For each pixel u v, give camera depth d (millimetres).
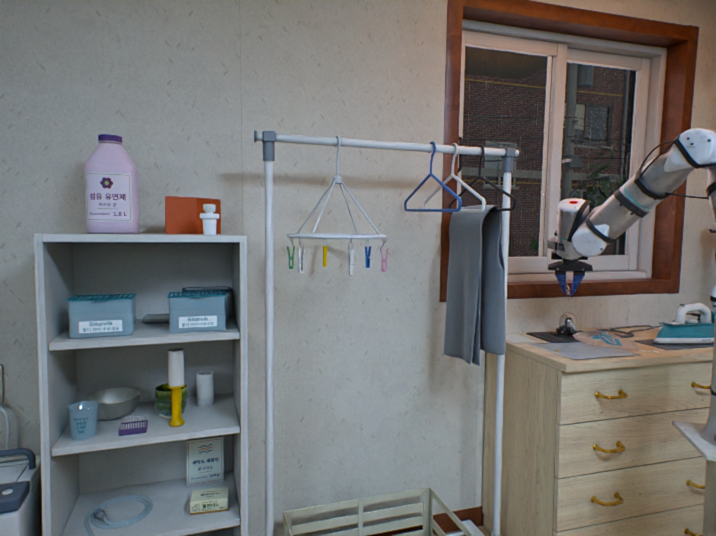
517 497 1841
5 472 1333
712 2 2241
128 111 1552
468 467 2045
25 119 1472
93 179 1353
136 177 1409
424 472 1982
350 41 1751
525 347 1803
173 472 1664
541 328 2103
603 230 1528
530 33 2075
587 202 1693
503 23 2025
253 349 1731
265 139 1439
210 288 1585
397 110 1826
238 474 1512
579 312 2158
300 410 1802
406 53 1819
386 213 1845
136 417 1483
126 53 1539
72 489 1497
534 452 1743
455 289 1755
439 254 1927
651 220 2356
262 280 1722
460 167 2002
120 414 1459
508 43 2070
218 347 1676
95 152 1359
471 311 1636
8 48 1447
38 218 1501
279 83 1687
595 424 1665
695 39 2221
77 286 1531
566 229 1714
